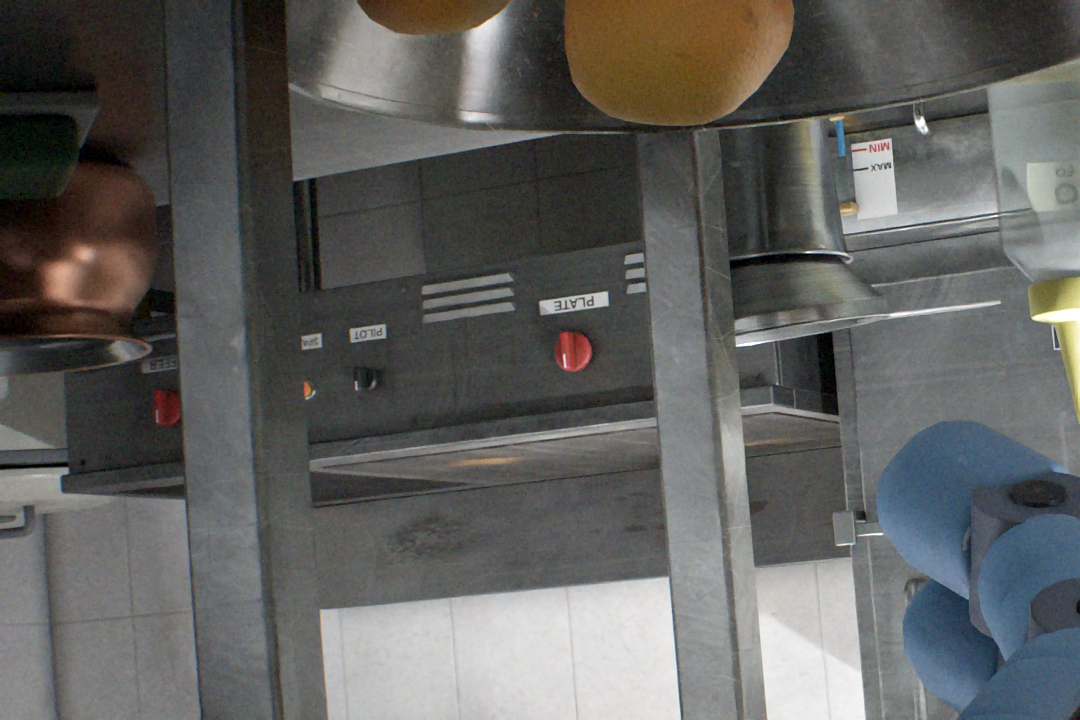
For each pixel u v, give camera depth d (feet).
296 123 4.218
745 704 3.311
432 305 10.262
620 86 2.674
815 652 11.975
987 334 9.811
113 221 4.241
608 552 12.164
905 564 9.854
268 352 2.321
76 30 3.483
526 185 12.630
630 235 12.427
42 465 12.461
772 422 10.291
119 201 4.261
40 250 4.139
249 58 2.341
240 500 2.292
